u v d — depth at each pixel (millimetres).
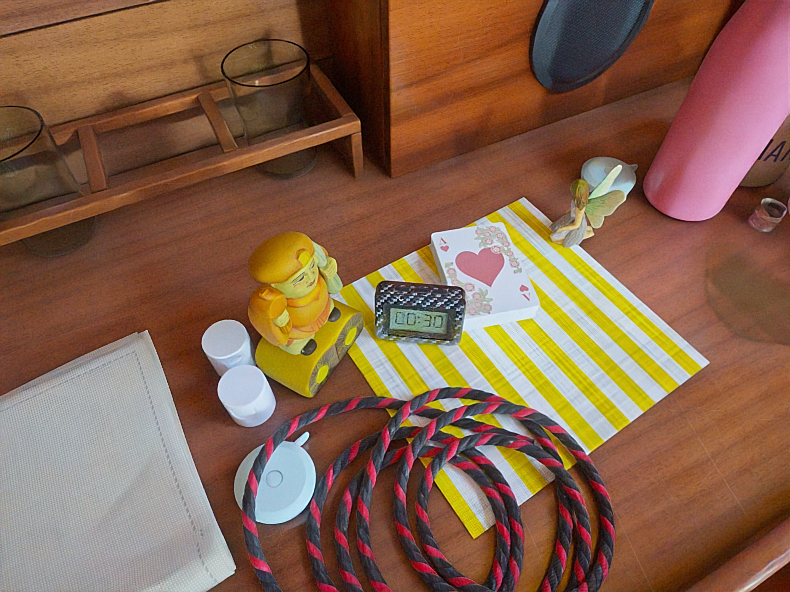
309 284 300
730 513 315
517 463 332
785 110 365
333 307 355
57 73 416
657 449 339
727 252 437
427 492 314
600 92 541
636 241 446
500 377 368
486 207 470
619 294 411
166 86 464
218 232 453
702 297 411
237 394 328
